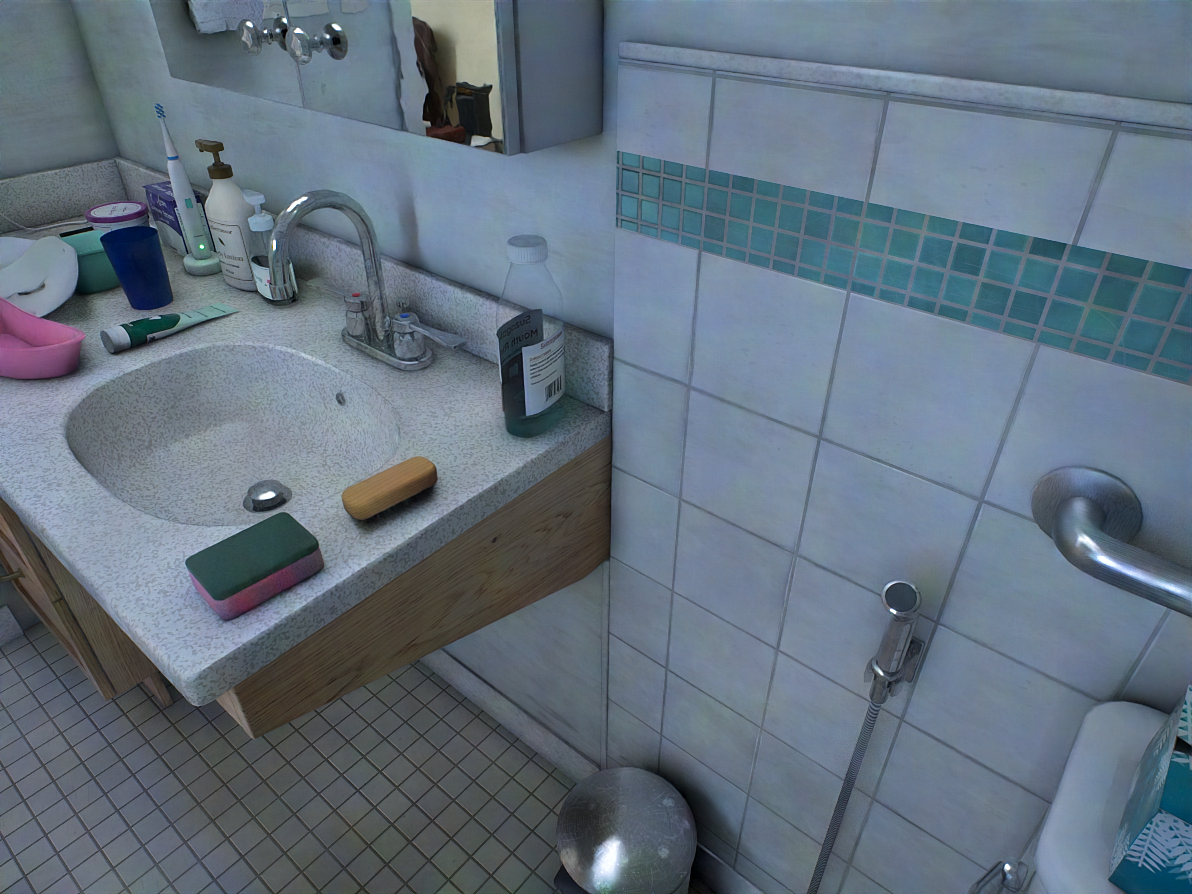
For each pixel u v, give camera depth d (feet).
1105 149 1.650
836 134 2.000
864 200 2.028
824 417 2.404
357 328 3.433
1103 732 1.997
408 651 2.604
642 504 3.155
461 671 5.095
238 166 4.130
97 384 3.189
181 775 4.741
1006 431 2.055
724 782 3.667
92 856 4.331
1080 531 1.870
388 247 3.568
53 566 4.230
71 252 3.695
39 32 4.507
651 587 3.362
